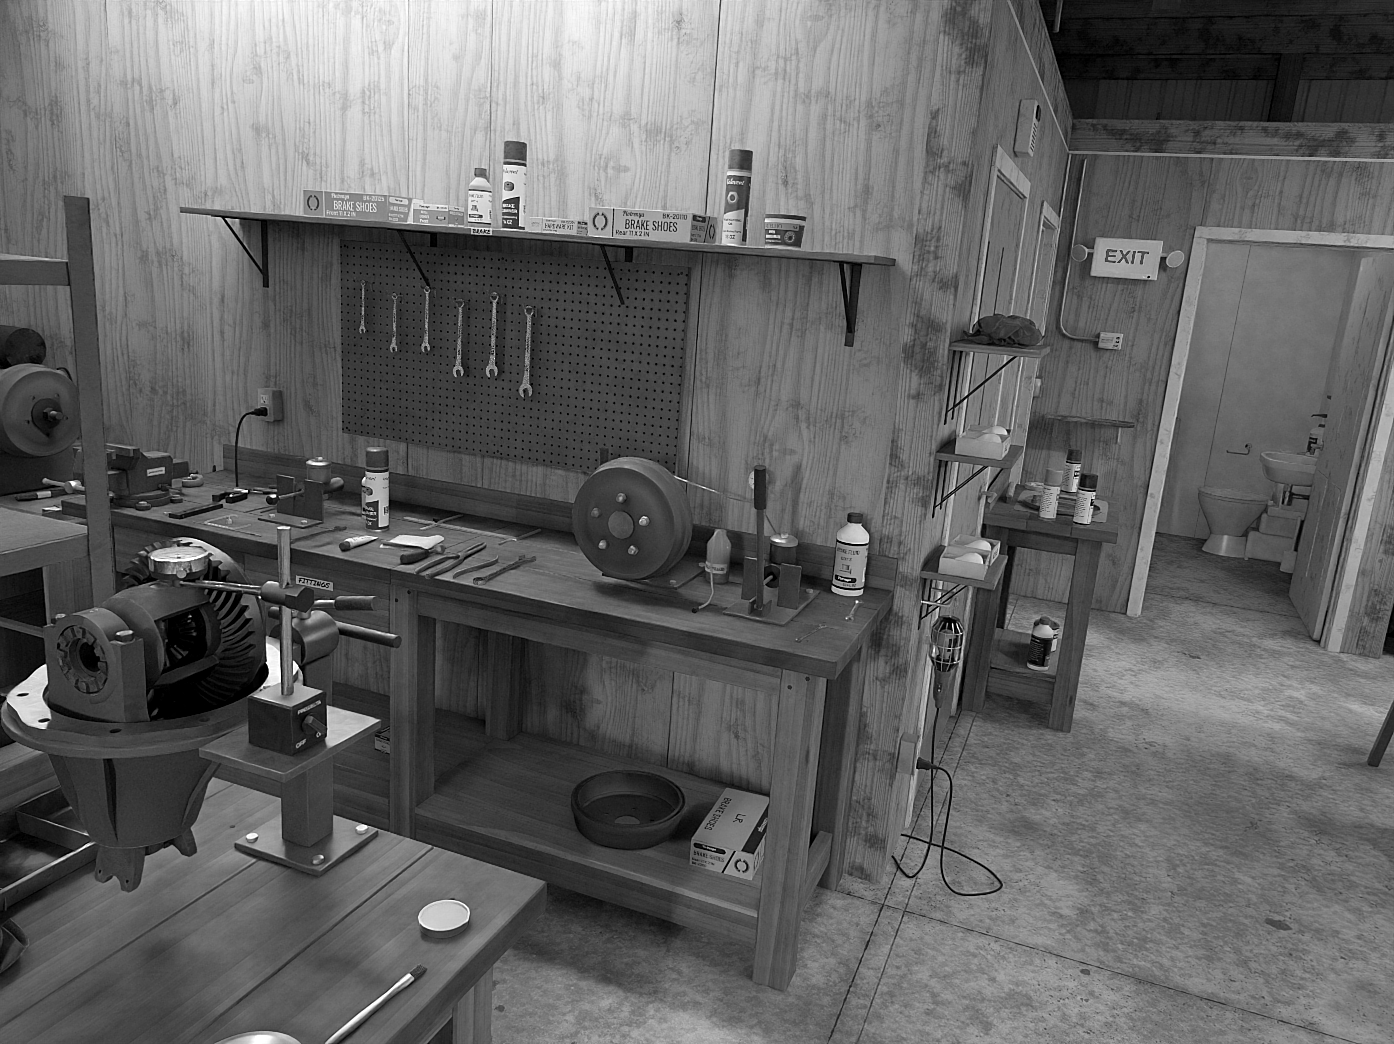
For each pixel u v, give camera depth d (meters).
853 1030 2.420
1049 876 3.122
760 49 2.675
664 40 2.764
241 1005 1.150
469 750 3.203
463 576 2.644
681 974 2.565
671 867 2.664
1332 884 3.204
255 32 3.242
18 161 3.723
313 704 1.074
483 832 2.783
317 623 1.388
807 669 2.285
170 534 2.934
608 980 2.524
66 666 1.099
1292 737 4.284
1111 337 5.502
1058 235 5.467
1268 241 5.169
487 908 1.350
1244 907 3.043
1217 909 3.022
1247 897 3.096
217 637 1.197
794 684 2.358
